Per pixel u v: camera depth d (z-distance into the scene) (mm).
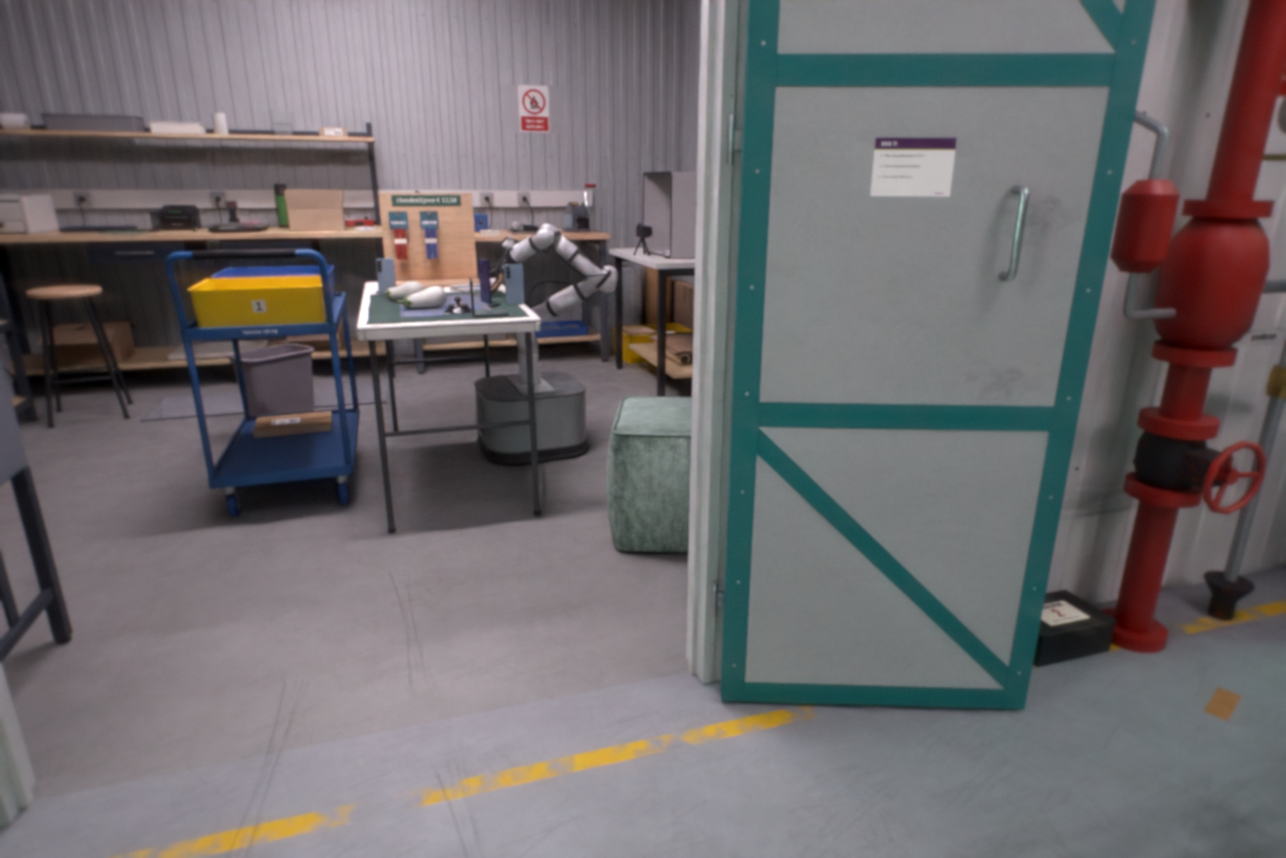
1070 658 2024
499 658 2023
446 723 1780
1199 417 1905
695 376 1738
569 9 5207
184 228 4542
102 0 4442
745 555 1721
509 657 2027
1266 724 1792
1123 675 1966
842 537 1701
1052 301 1526
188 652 2044
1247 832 1494
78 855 1432
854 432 1625
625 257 4590
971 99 1420
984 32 1385
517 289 2924
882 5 1378
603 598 2315
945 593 1734
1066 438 1611
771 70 1416
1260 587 2398
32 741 1720
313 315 2711
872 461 1643
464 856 1431
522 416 3332
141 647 2065
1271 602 2313
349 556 2566
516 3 5102
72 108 4548
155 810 1533
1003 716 1813
